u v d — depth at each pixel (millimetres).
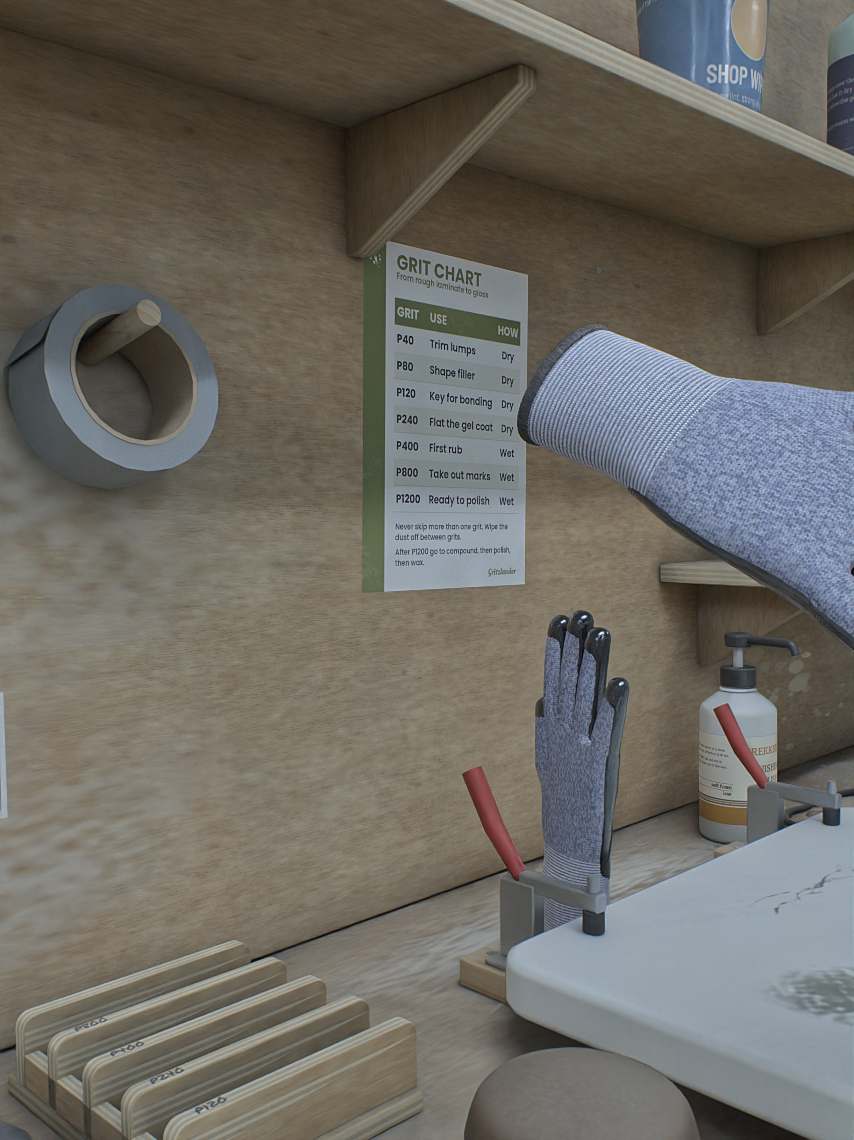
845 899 749
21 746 671
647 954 663
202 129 743
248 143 769
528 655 996
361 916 867
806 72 1310
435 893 924
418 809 907
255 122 772
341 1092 566
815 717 1383
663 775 1153
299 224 802
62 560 685
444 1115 598
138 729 726
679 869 988
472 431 934
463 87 740
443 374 908
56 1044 583
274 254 787
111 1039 602
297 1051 594
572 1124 351
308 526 817
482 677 955
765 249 1239
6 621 662
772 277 1234
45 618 679
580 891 697
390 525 873
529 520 990
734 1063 550
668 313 1130
